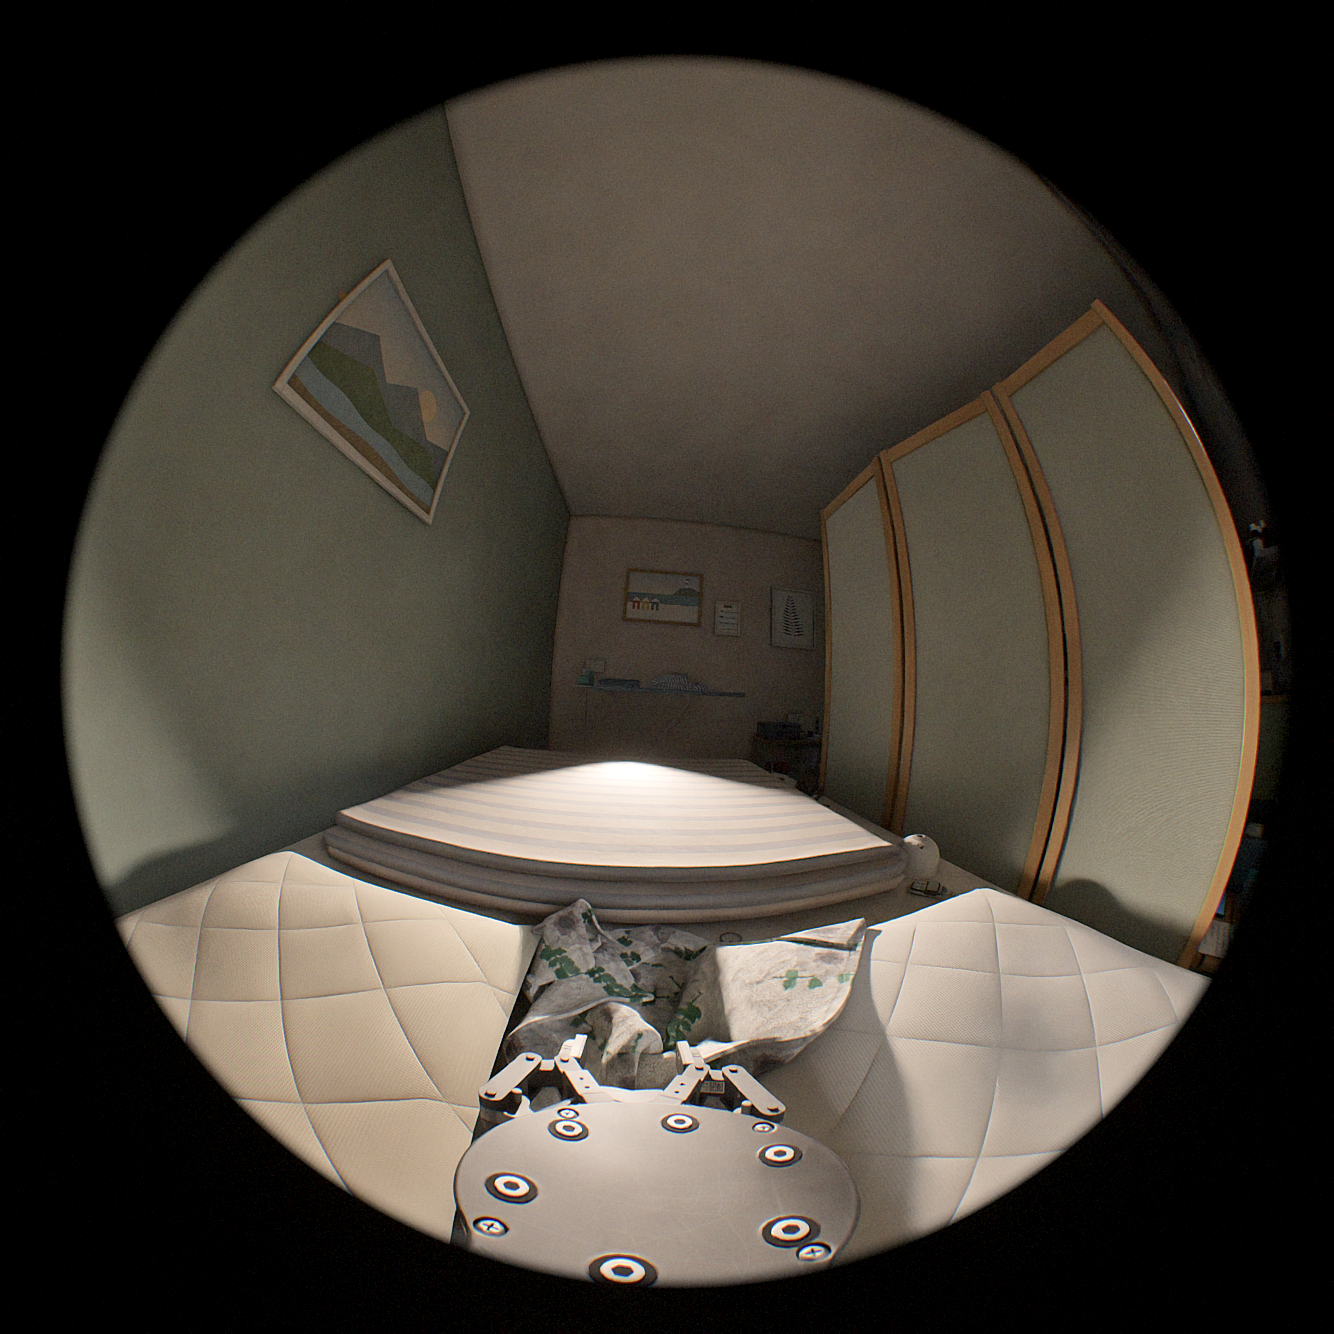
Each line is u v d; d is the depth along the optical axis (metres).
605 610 2.727
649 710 2.716
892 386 1.083
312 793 0.447
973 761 0.615
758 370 1.186
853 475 1.892
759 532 2.903
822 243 0.476
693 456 1.929
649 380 1.299
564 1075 0.087
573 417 1.550
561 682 2.659
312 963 0.095
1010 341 0.521
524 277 0.639
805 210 0.354
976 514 0.605
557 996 0.227
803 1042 0.130
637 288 0.769
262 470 0.237
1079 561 0.357
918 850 0.513
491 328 0.797
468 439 0.964
